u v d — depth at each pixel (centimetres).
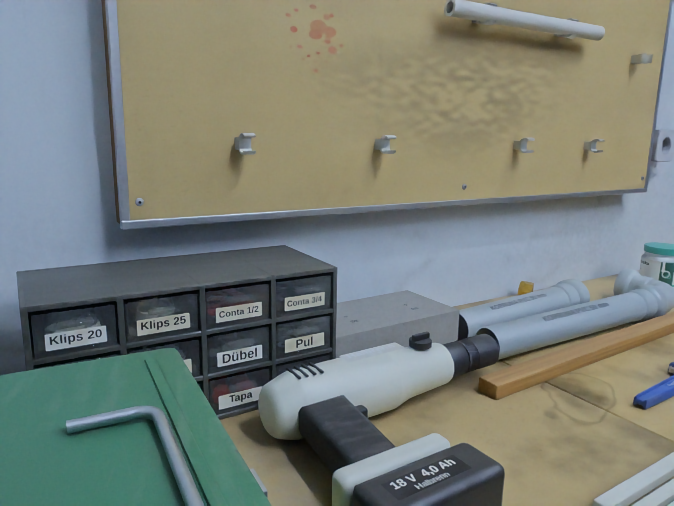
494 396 66.1
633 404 65.6
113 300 52.0
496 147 94.1
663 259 114.2
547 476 51.4
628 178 116.1
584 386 70.1
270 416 54.3
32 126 62.0
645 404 63.9
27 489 26.9
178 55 64.2
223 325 59.1
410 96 82.6
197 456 29.6
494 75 90.7
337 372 57.1
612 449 56.1
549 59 96.7
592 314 85.2
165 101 64.5
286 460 53.2
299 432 54.0
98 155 66.1
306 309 64.9
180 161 66.7
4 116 60.4
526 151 93.8
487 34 88.2
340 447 46.3
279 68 71.0
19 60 60.2
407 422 60.6
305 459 53.4
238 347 62.3
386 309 80.5
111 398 36.1
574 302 95.1
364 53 77.1
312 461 53.1
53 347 50.1
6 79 59.9
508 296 108.8
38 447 30.4
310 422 51.1
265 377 64.5
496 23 85.0
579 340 85.9
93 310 58.0
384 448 45.9
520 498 48.2
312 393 54.4
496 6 83.5
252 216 72.8
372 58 77.9
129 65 61.7
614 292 107.1
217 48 66.4
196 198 68.6
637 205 128.2
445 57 84.7
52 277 57.9
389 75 80.0
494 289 107.8
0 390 36.9
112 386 37.7
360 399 57.0
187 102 65.8
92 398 36.0
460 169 90.8
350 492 39.8
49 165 63.6
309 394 54.2
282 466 52.2
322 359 69.0
